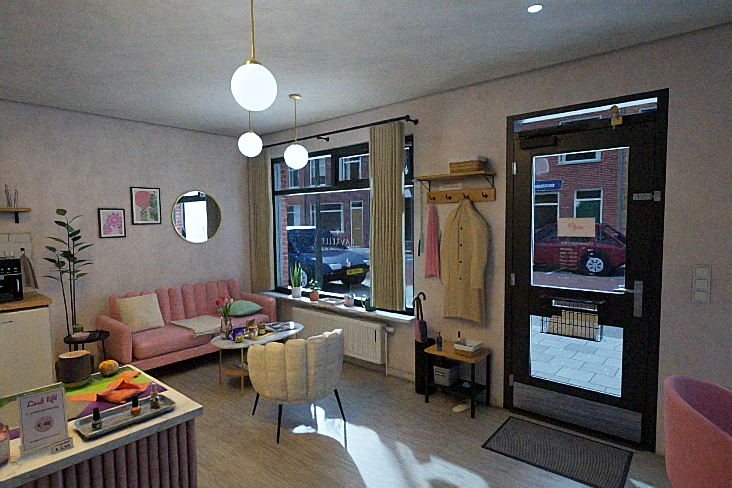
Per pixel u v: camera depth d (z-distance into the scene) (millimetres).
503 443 2764
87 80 3095
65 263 3758
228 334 3590
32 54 2606
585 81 2771
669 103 2483
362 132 4080
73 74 2966
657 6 2104
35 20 2170
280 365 2779
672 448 1678
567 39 2482
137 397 1326
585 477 2393
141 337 3883
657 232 2560
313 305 4713
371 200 3768
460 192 3403
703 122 2386
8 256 3287
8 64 2765
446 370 3306
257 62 1862
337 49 2587
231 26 2264
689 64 2412
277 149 4973
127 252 4325
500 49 2618
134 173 4349
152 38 2400
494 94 3184
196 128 4738
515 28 2329
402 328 3900
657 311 2584
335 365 2960
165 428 1299
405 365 3903
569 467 2491
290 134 4799
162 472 1321
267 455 2668
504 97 3135
